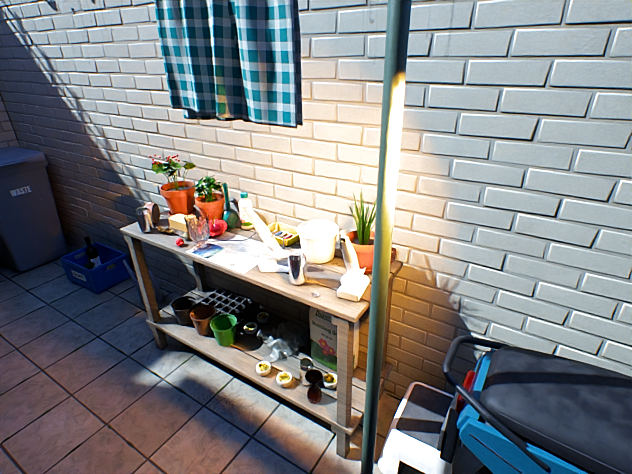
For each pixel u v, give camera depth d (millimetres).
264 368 1718
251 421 1725
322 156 1526
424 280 1496
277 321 2046
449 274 1426
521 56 1042
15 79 2690
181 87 979
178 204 1872
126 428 1701
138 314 2438
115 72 2042
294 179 1652
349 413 1462
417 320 1591
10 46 2548
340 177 1519
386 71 666
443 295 1474
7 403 1832
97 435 1672
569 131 1048
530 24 1003
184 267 2443
